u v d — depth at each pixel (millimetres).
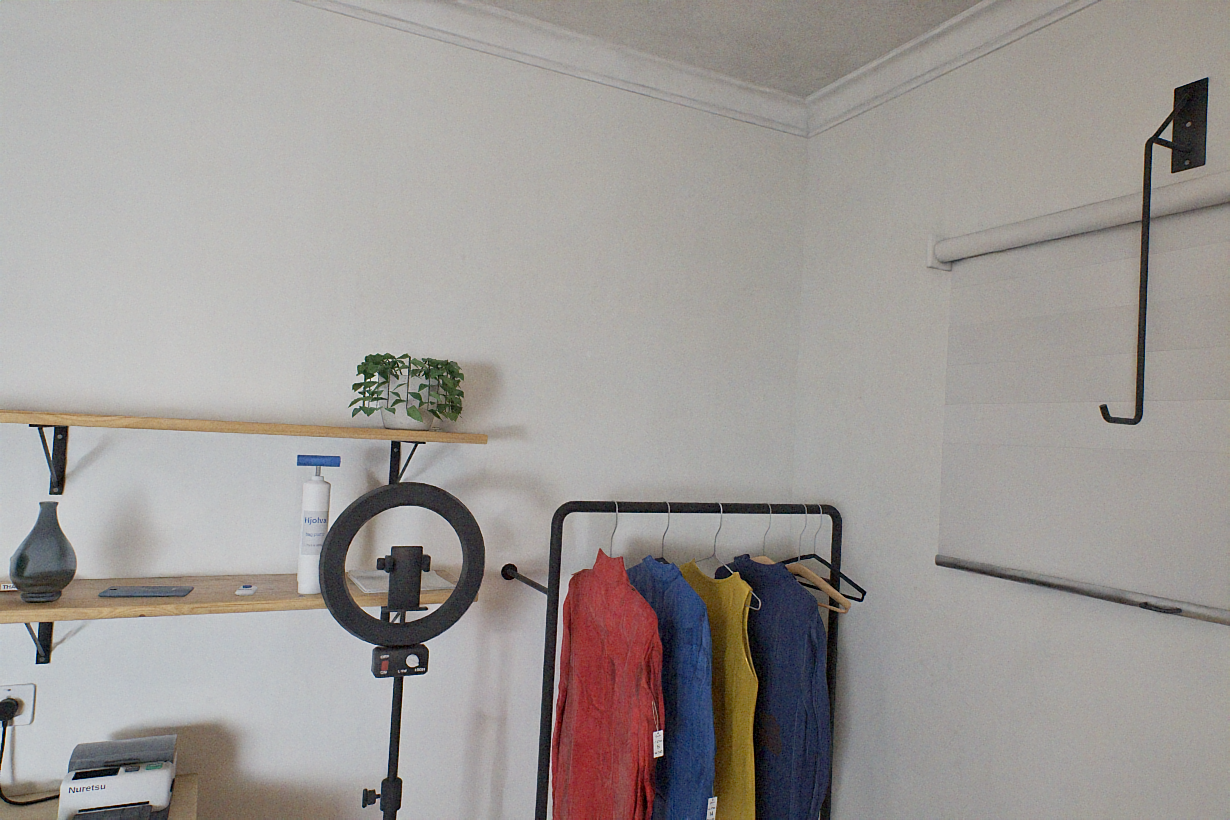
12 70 1673
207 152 1828
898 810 2089
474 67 2101
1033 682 1775
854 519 2292
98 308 1735
